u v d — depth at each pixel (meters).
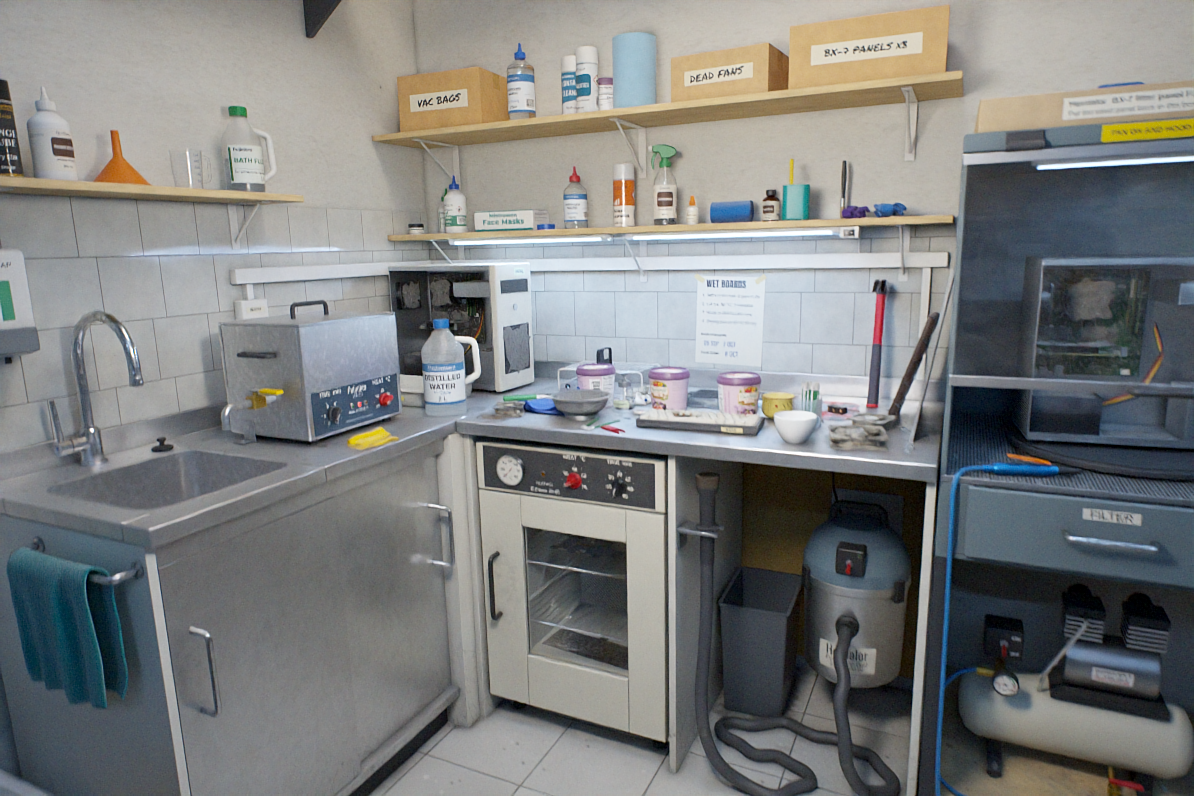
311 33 2.206
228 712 1.461
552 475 1.971
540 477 1.989
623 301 2.475
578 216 2.308
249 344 1.798
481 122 2.330
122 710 1.411
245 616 1.482
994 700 1.766
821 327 2.216
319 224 2.296
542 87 2.469
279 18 2.130
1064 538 1.421
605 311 2.510
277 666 1.562
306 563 1.615
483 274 2.541
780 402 1.903
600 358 2.228
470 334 2.602
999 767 1.770
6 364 1.567
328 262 2.338
